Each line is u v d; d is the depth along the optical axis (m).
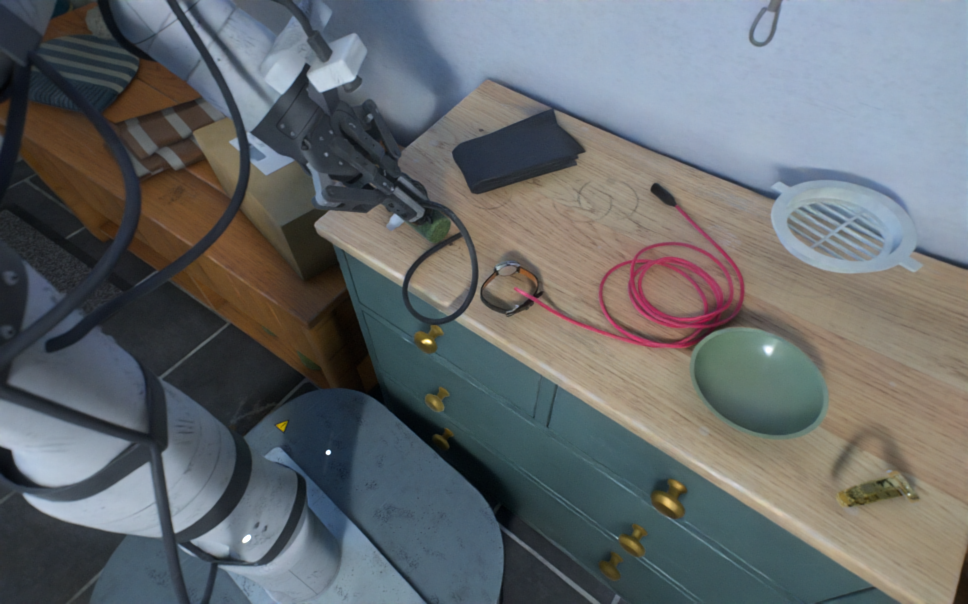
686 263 0.657
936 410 0.563
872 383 0.578
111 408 0.320
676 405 0.565
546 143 0.757
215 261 0.957
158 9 0.419
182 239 0.984
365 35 1.010
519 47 0.824
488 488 1.100
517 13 0.791
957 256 0.674
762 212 0.706
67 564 1.141
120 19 0.425
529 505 1.006
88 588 1.117
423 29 0.916
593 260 0.669
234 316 1.392
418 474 0.912
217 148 0.915
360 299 0.824
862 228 0.619
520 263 0.668
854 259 0.664
